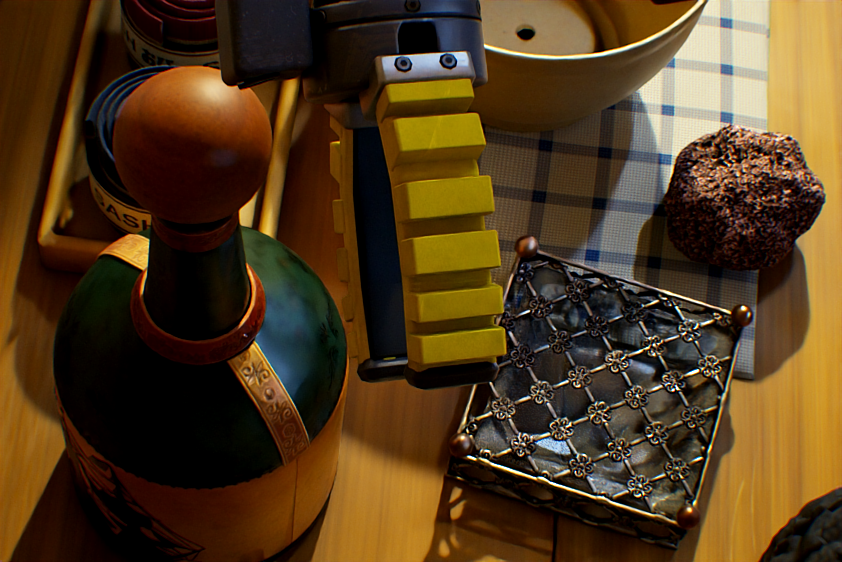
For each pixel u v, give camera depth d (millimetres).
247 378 647
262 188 830
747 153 807
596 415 767
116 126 552
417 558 761
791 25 905
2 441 770
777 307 829
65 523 755
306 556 757
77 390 661
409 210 470
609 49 880
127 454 656
